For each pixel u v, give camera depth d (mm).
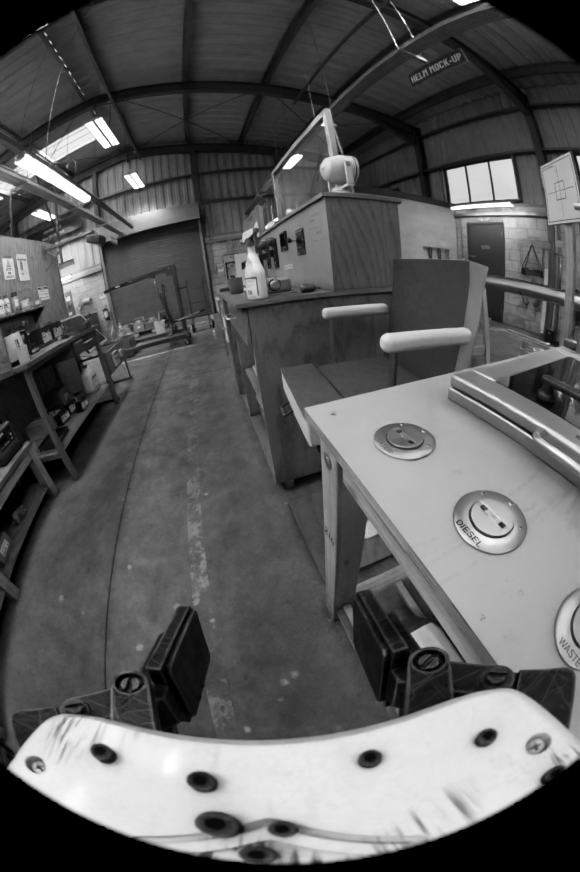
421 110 3193
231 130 5298
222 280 7910
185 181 6277
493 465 280
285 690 569
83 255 6304
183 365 3589
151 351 4737
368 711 466
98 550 1083
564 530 171
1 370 1105
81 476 1627
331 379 875
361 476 306
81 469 1701
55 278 2417
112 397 2675
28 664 446
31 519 1111
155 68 1944
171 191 6319
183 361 3766
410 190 5544
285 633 758
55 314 2454
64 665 520
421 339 556
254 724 460
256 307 970
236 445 1812
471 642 131
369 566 957
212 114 4288
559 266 2604
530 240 3041
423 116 3578
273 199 7285
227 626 790
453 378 411
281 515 1259
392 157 5436
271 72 2572
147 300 7420
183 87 2654
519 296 3787
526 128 1728
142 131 4392
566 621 95
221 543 1138
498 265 3996
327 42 1642
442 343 569
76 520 1256
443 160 4040
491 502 227
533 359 446
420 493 268
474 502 236
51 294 2345
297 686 580
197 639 81
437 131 3611
